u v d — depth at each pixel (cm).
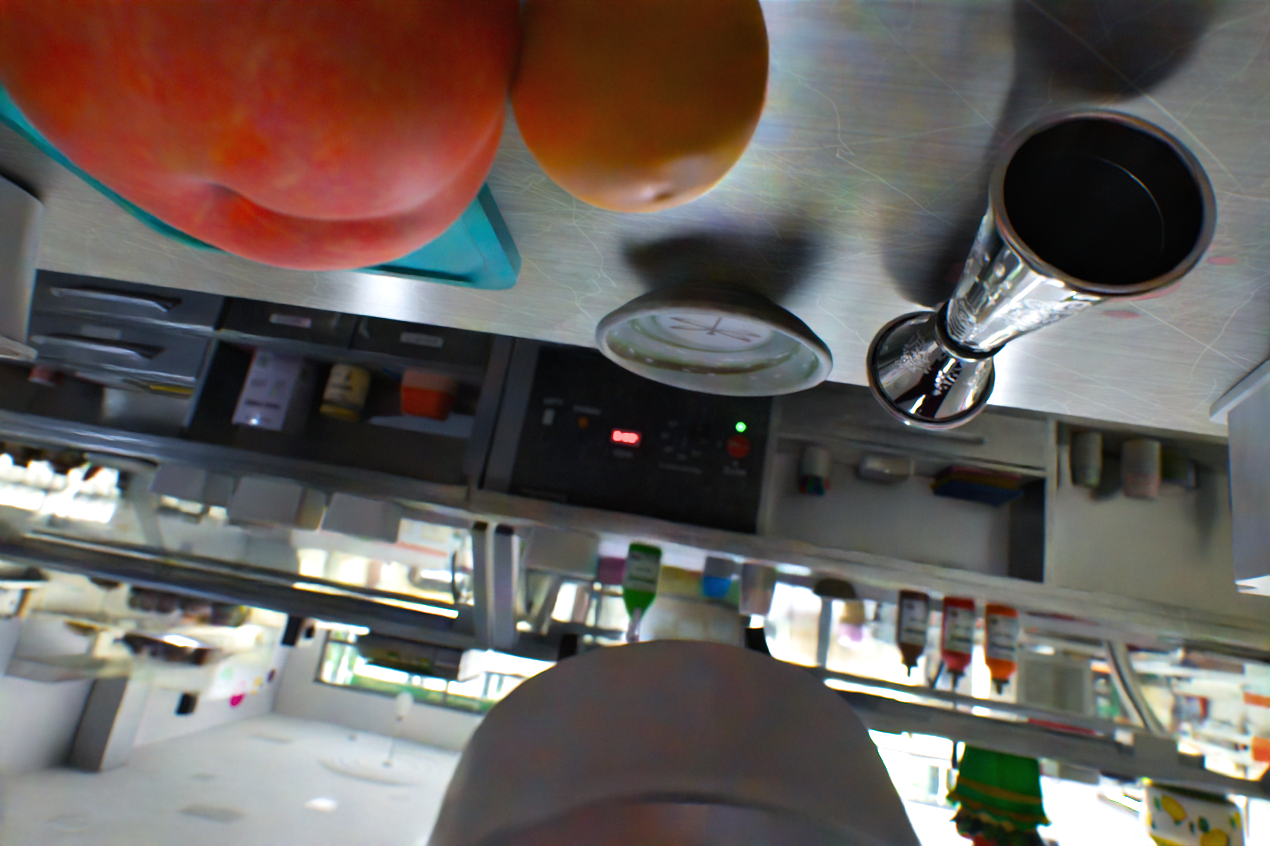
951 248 22.7
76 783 560.4
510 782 9.9
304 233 12.3
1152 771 193.6
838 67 16.3
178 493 183.4
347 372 194.4
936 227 21.8
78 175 26.4
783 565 162.5
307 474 174.2
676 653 12.1
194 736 738.2
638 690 11.0
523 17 12.6
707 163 12.9
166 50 9.1
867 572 159.6
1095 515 185.6
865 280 25.7
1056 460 190.1
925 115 17.3
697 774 7.5
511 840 7.2
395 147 10.7
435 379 192.3
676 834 6.8
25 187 30.6
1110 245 17.9
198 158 10.4
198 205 12.0
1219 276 21.7
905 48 15.5
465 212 24.0
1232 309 23.3
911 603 167.2
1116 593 180.1
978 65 15.6
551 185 23.2
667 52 11.5
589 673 11.8
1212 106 15.6
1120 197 17.2
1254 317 23.6
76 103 9.8
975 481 173.3
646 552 174.9
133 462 186.5
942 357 23.1
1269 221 18.9
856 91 16.9
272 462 175.6
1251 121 15.8
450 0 10.5
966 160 18.6
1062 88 15.8
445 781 736.3
